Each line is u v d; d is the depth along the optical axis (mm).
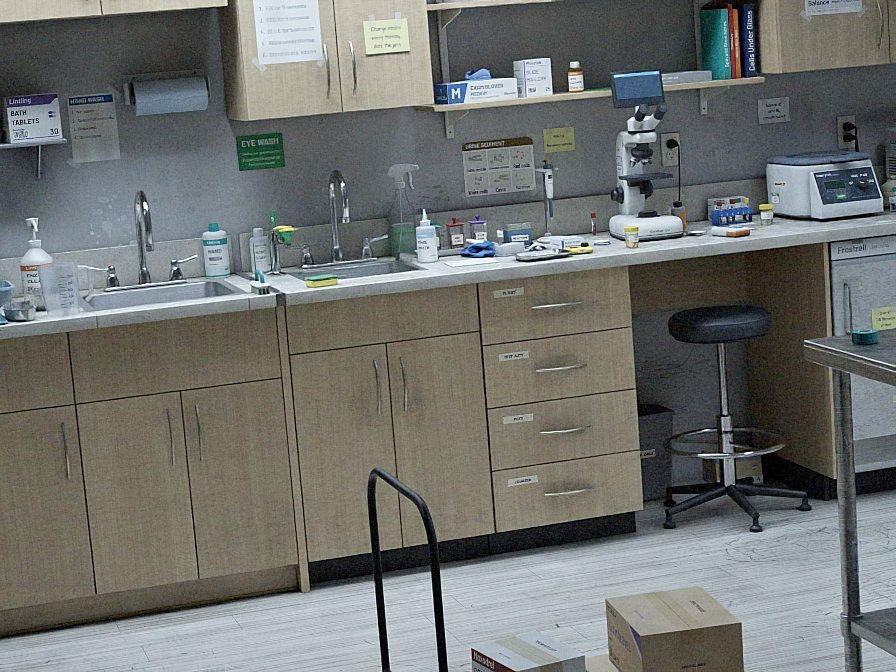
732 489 6386
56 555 5687
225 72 6234
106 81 6165
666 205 6771
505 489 6081
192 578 5818
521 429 6071
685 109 6767
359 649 5345
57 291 5610
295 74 6008
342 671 5173
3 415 5589
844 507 4408
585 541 6256
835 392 4372
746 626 5283
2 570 5645
